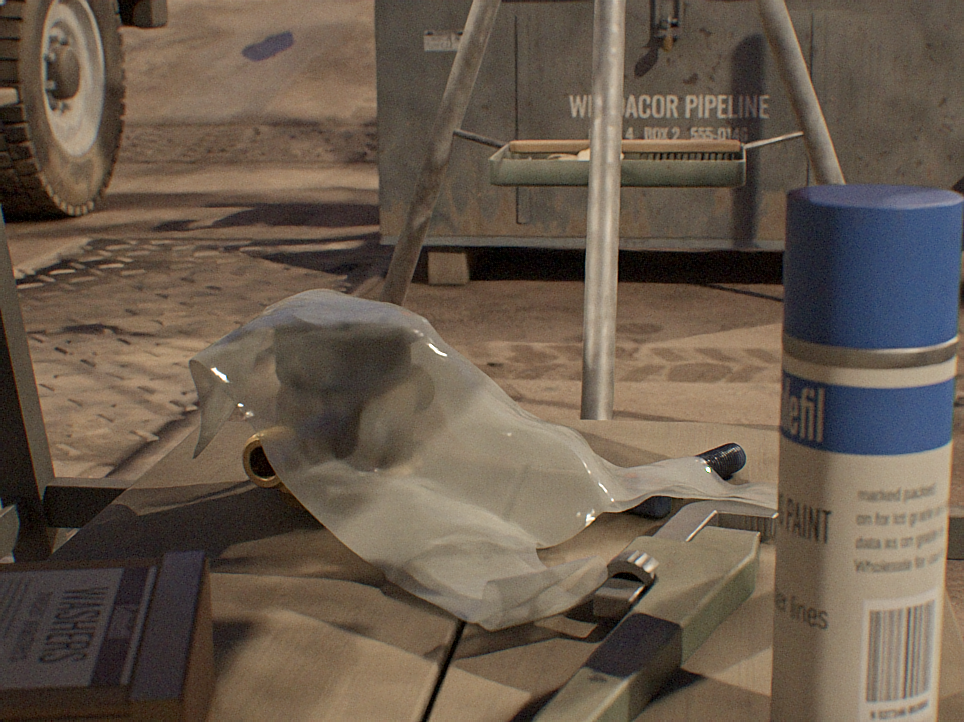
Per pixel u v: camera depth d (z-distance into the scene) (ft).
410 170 11.658
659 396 8.731
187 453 3.678
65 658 1.988
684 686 2.447
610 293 5.714
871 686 2.072
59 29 15.433
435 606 2.771
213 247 13.544
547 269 12.488
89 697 1.882
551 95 11.402
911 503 2.026
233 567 2.965
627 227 11.529
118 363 9.565
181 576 2.255
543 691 2.436
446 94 7.148
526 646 2.601
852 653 2.066
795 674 2.119
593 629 2.665
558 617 2.716
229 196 16.900
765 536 3.092
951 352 2.019
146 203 16.474
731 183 6.338
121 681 1.922
